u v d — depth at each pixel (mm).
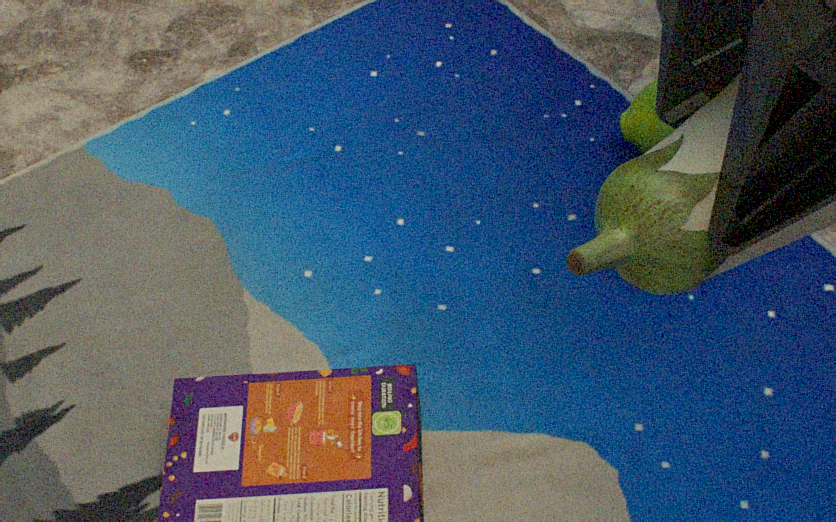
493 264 860
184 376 822
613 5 1018
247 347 832
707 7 502
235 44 1024
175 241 895
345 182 918
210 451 738
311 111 967
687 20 504
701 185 491
